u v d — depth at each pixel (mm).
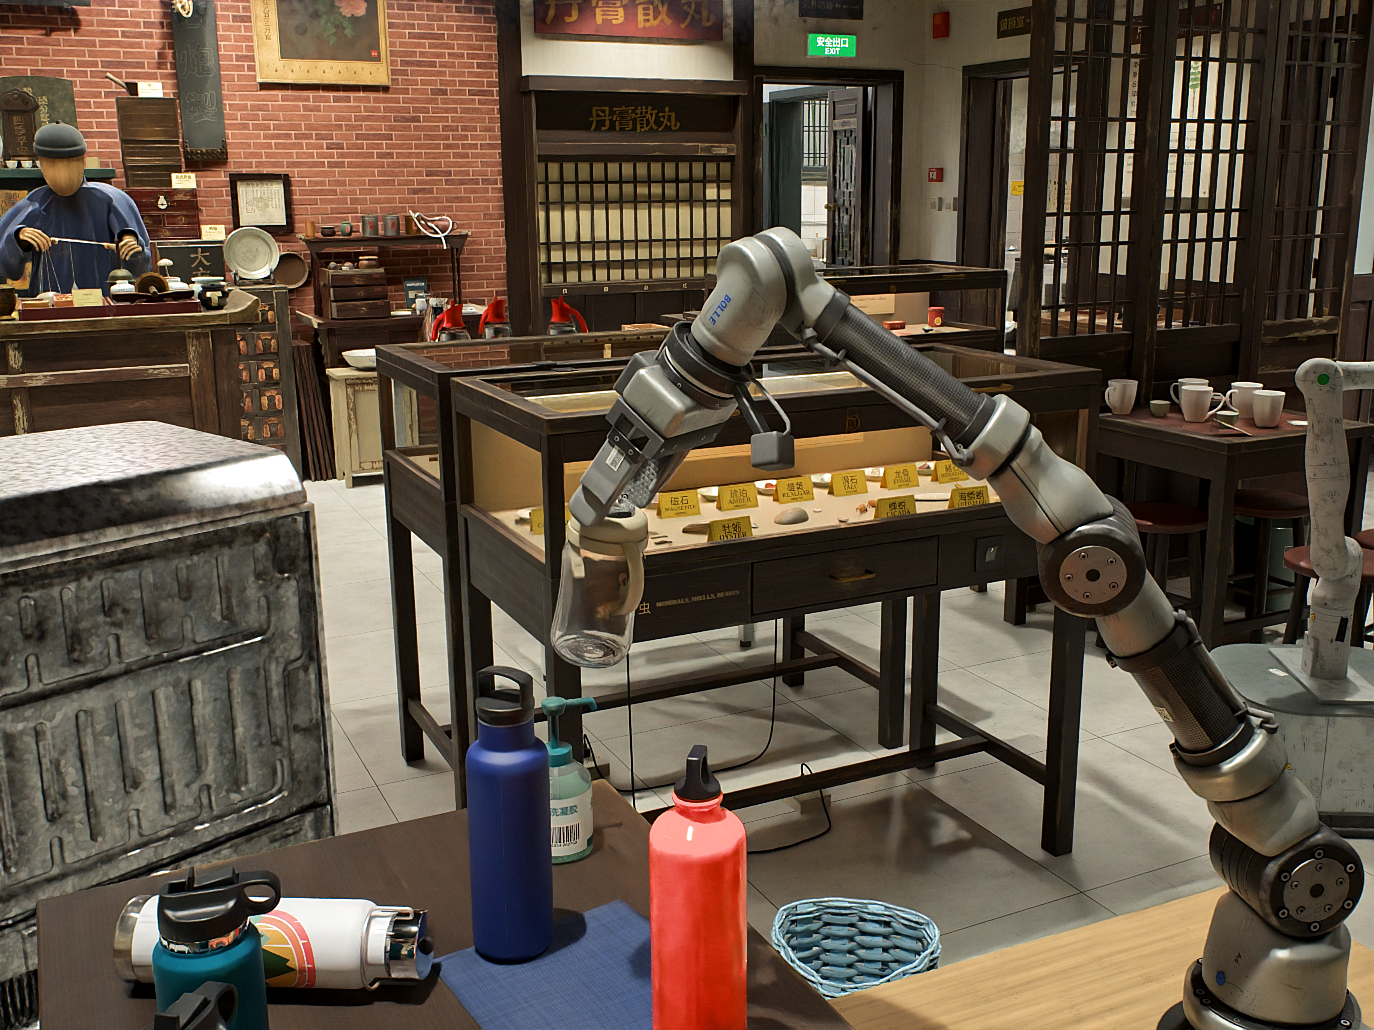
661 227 7880
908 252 8710
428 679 4058
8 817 2191
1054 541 948
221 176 6782
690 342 961
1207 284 4592
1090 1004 1235
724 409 1002
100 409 5077
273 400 6595
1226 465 3793
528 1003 1129
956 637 4388
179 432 2720
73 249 5555
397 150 7143
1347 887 1016
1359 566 3103
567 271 7677
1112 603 955
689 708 3814
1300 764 3001
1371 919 2694
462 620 2912
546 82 7260
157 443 2604
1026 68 7613
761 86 7990
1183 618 975
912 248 8717
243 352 6520
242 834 2538
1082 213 4288
